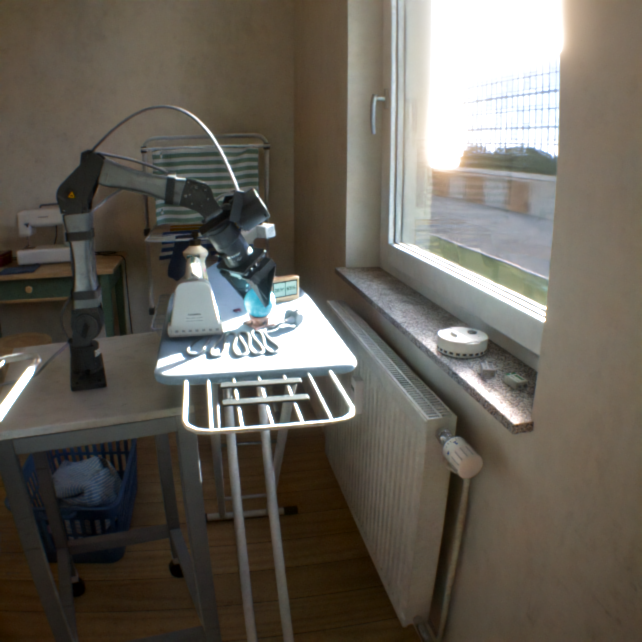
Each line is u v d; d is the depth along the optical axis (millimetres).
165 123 2897
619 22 589
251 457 2359
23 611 1381
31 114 2719
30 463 1792
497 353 1188
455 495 1189
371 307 1775
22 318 3008
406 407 1174
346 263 2068
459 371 1090
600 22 625
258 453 2393
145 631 1377
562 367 794
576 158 724
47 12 2579
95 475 1825
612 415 678
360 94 1908
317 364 1020
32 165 2797
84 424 927
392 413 1279
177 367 997
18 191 2816
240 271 1135
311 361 1035
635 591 606
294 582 1615
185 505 1066
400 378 1271
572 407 769
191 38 2795
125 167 1027
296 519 1938
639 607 593
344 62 1911
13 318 2995
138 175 1032
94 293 1069
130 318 2928
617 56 606
